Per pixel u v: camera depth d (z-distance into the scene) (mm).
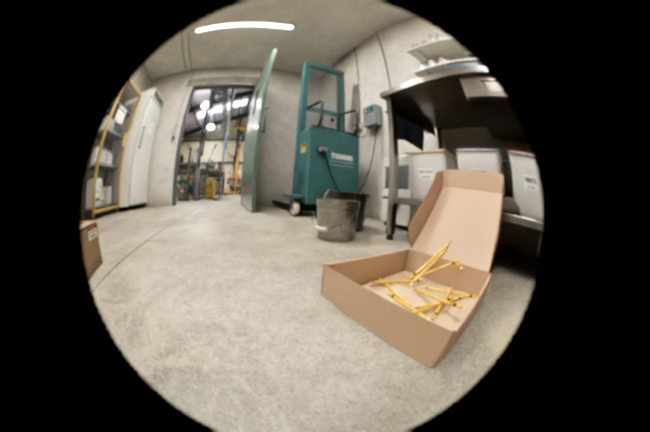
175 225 1097
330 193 1212
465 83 422
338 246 883
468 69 340
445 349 160
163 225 1058
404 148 1655
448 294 358
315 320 334
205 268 517
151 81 1786
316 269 599
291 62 2671
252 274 525
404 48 1235
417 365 185
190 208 2268
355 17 1203
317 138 1772
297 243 903
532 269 315
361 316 318
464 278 383
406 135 1143
